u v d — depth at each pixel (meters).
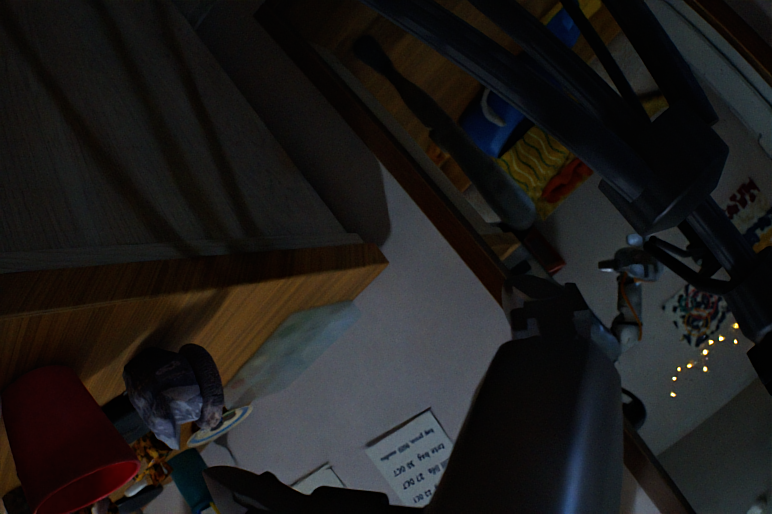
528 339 0.150
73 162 0.447
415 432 0.733
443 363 0.710
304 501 0.141
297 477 0.849
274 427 0.865
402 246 0.731
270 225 0.621
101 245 0.411
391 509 0.131
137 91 0.613
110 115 0.539
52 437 0.309
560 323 0.164
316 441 0.823
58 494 0.352
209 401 0.423
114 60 0.622
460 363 0.699
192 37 0.855
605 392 0.126
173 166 0.563
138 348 0.436
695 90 0.269
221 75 0.824
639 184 0.261
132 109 0.578
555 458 0.105
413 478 0.740
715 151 0.252
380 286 0.750
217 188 0.596
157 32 0.772
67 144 0.456
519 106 0.279
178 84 0.701
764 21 0.476
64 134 0.461
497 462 0.109
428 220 0.710
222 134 0.691
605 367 0.134
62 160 0.437
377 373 0.761
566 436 0.108
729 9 0.476
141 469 0.768
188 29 0.868
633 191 0.265
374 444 0.770
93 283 0.352
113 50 0.637
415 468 0.737
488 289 0.646
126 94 0.590
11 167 0.381
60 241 0.378
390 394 0.752
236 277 0.478
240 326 0.554
